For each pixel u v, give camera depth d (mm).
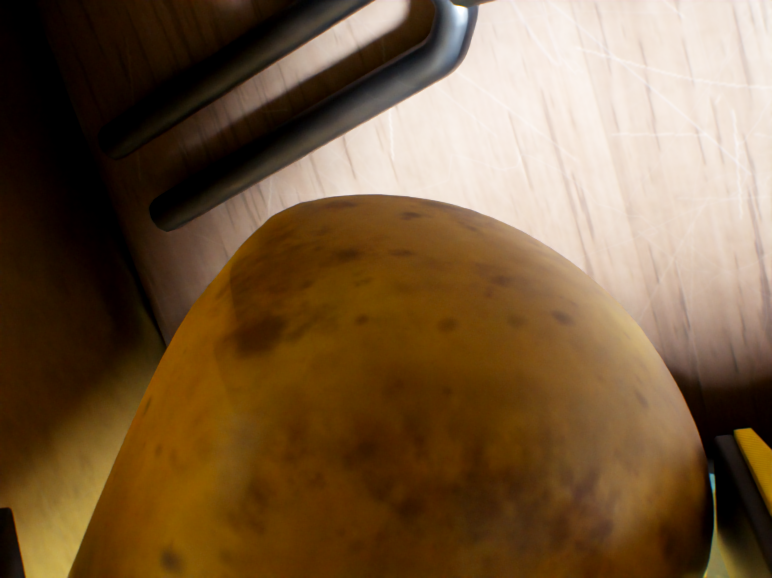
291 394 143
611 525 144
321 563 138
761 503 149
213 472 142
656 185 259
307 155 287
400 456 140
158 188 306
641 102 253
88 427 318
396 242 158
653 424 151
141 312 331
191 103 283
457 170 274
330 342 146
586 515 143
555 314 152
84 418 317
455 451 140
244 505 140
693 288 265
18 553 165
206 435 145
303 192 291
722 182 253
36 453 306
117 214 314
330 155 284
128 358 328
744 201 253
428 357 144
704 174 254
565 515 142
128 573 148
